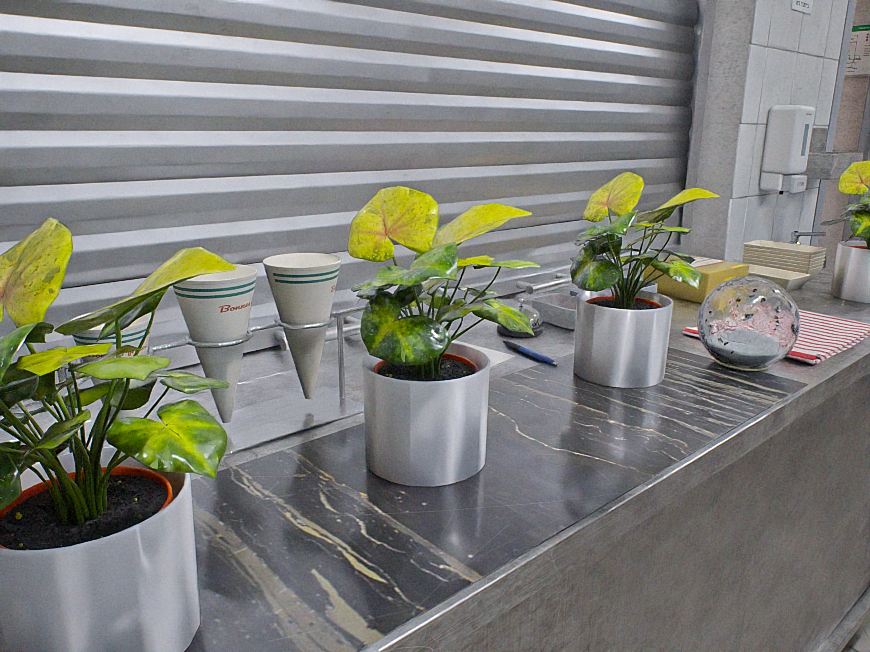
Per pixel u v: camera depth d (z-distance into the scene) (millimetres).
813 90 2131
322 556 596
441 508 673
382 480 724
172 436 426
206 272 441
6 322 893
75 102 909
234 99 1052
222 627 511
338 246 1229
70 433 378
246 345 1114
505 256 1519
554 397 951
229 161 1067
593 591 755
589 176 1672
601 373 993
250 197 1093
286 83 1117
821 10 2050
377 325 671
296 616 523
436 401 684
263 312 1145
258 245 1120
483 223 733
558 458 776
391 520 651
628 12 1690
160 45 973
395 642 503
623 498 699
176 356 1038
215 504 675
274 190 1119
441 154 1353
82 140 926
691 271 945
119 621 436
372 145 1239
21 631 421
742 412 908
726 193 1930
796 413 981
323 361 1093
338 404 916
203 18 1005
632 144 1781
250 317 1129
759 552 1160
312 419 869
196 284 735
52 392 462
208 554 597
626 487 715
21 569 406
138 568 437
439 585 560
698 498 892
